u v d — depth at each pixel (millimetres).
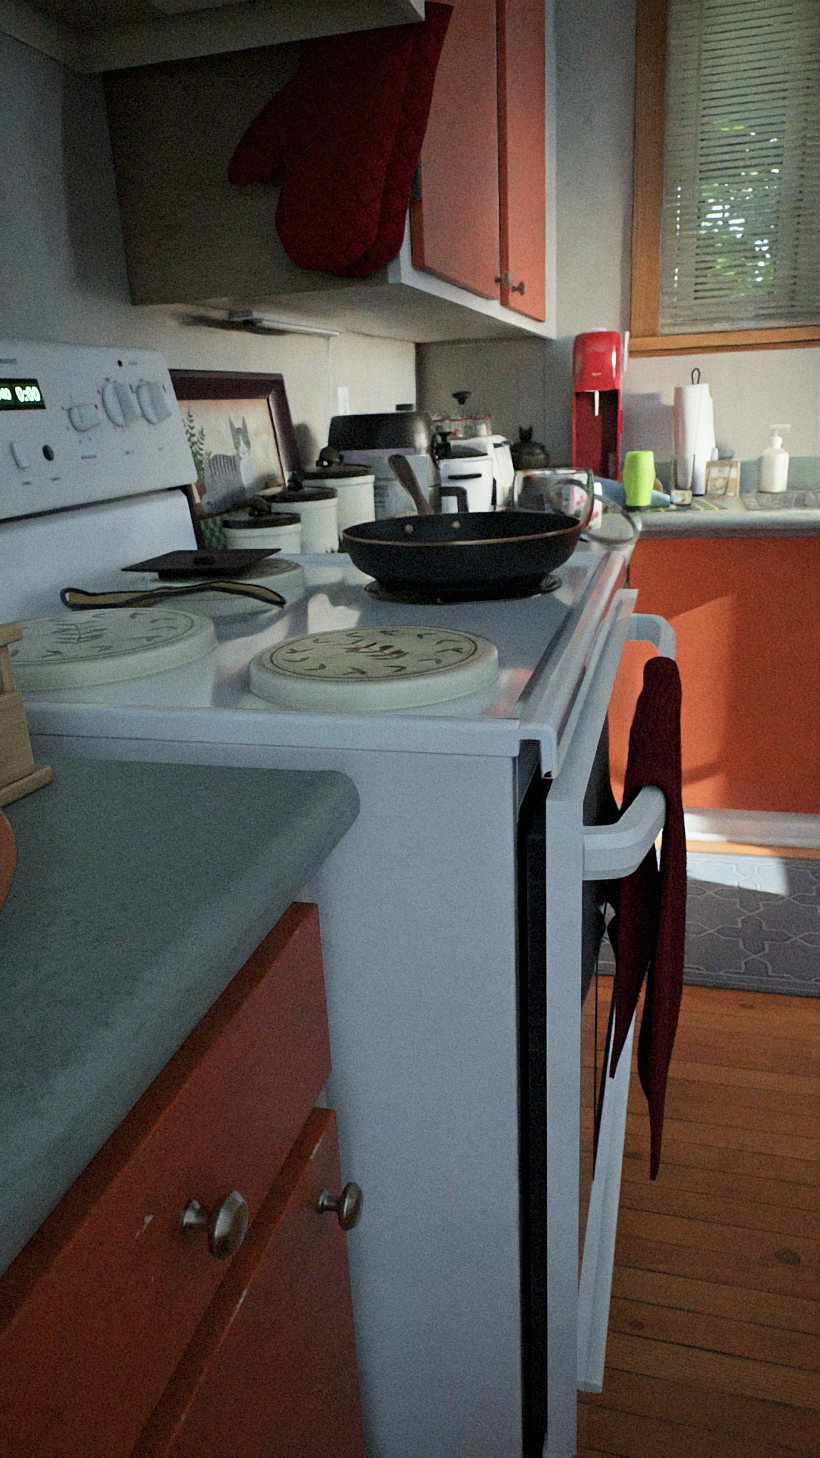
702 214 2617
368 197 1200
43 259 1212
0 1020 372
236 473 1689
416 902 695
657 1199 1425
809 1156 1490
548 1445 836
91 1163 402
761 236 2587
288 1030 566
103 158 1325
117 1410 400
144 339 1442
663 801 727
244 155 1239
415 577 1055
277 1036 550
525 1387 850
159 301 1390
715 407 2729
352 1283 832
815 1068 1681
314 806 559
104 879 482
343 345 2266
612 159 2604
